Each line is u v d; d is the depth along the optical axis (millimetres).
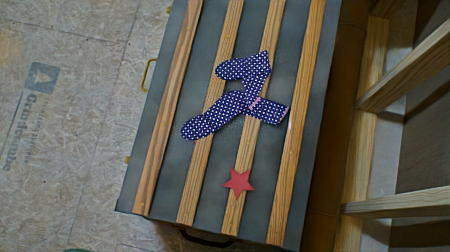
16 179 1454
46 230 1414
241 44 1065
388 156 1485
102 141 1488
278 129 1012
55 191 1445
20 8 1610
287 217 956
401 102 1532
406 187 1348
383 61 1530
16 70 1549
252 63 1036
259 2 1093
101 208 1433
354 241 1377
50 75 1545
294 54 1059
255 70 1032
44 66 1553
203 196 973
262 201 971
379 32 1557
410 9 1623
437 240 1048
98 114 1512
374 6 1521
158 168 978
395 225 1382
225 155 996
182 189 976
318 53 1061
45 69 1551
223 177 984
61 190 1446
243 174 970
